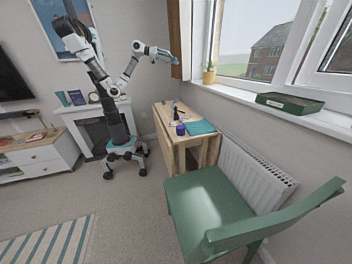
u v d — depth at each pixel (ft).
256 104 1.894
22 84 4.025
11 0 3.291
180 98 5.895
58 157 4.323
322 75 1.664
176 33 3.716
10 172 4.674
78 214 3.557
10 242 3.069
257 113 2.047
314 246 1.617
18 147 3.885
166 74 5.309
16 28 3.554
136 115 5.881
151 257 2.681
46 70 4.190
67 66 4.286
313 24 1.618
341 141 1.210
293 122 1.573
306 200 0.828
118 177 4.624
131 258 2.687
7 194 4.284
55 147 4.145
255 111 2.077
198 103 4.117
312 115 1.436
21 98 4.201
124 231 3.127
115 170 4.937
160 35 4.558
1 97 4.046
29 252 2.878
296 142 1.584
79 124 4.714
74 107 4.400
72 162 4.847
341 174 1.254
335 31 1.515
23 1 3.351
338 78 1.519
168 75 5.352
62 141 4.527
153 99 5.711
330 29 1.540
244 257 2.593
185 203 2.199
